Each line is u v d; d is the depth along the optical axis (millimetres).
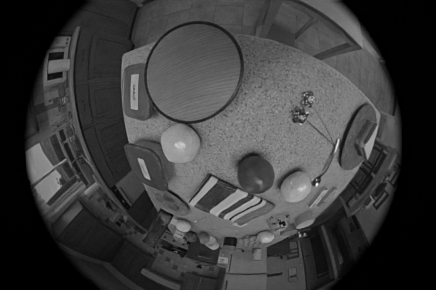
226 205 282
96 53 411
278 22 519
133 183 1397
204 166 245
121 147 1128
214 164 237
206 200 286
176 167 269
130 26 629
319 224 1733
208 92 89
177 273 986
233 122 188
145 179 252
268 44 116
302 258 1009
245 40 122
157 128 230
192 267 1180
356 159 126
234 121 187
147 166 222
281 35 455
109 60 601
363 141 90
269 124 175
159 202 388
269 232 332
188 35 67
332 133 142
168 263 1154
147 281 542
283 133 175
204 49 72
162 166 214
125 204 1170
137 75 139
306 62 109
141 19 660
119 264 592
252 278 690
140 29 745
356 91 81
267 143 190
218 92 87
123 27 551
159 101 101
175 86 91
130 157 228
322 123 143
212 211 305
